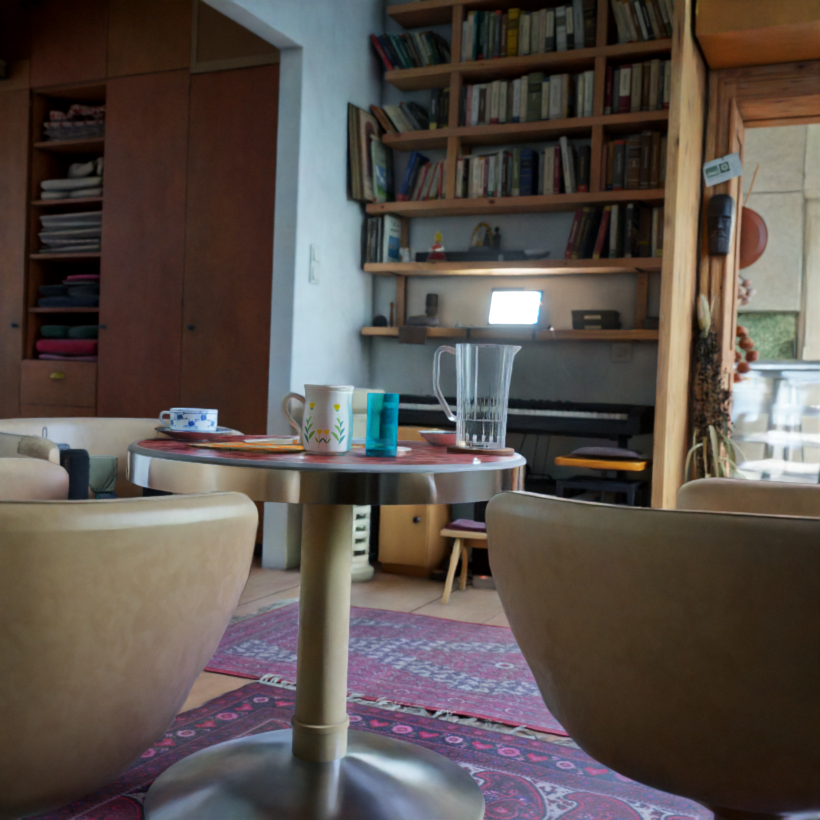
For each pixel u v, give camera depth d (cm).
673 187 351.0
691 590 111.1
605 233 403.1
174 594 112.7
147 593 109.2
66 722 102.3
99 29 462.3
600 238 403.0
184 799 172.4
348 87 435.3
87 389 467.0
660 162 393.5
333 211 428.1
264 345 423.8
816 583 107.0
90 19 464.6
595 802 186.3
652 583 113.8
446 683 256.3
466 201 425.9
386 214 452.0
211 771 179.4
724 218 391.7
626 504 368.4
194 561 115.3
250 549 126.3
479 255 435.2
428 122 444.0
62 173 502.0
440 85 448.5
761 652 108.0
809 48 369.1
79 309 471.4
